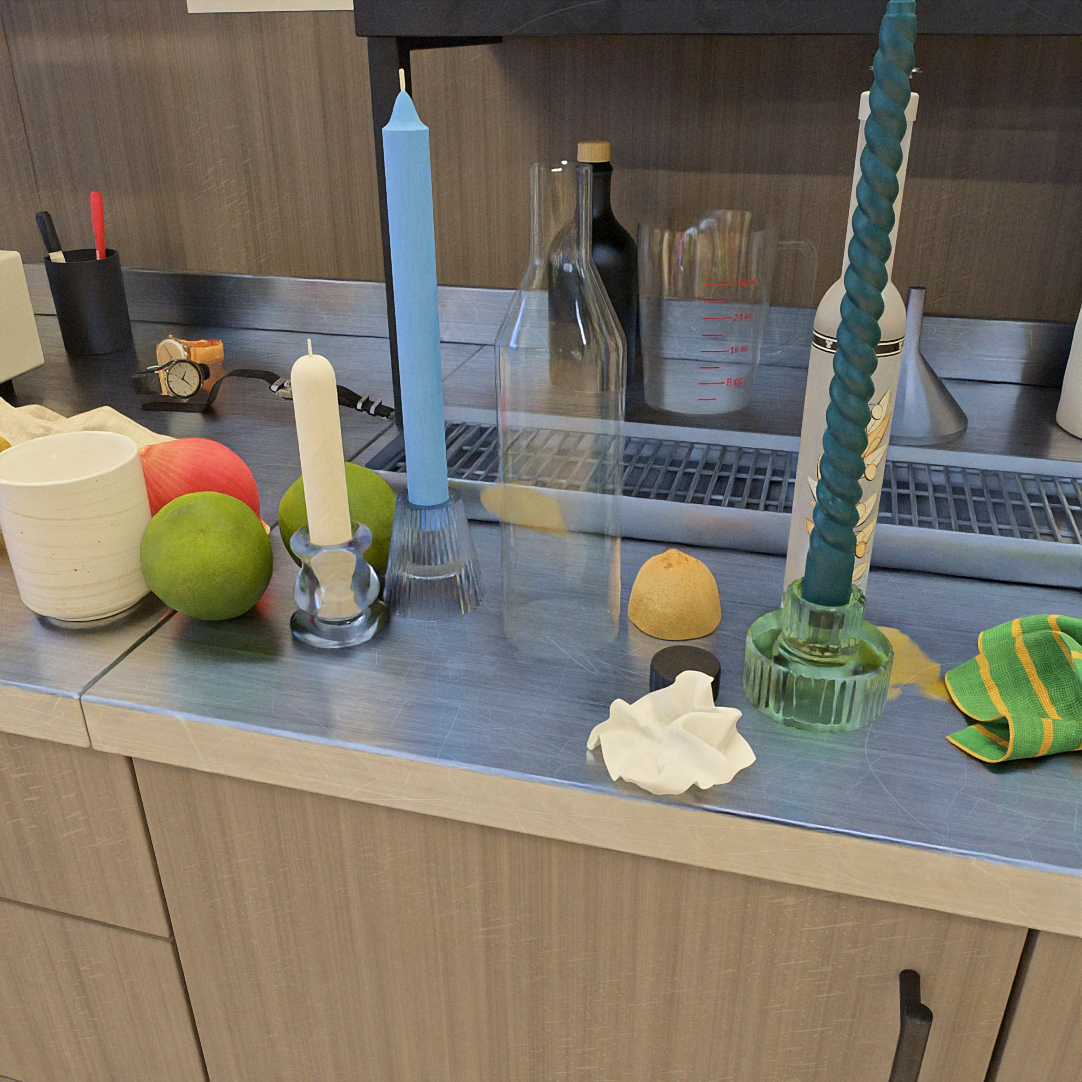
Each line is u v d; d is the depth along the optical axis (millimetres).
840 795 455
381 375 995
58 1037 727
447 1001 592
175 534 547
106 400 938
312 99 1028
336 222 1078
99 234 1065
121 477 565
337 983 612
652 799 455
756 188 952
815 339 499
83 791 598
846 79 893
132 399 939
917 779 463
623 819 463
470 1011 590
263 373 892
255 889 594
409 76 756
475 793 480
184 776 568
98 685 535
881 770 469
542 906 537
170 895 619
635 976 541
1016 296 932
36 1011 720
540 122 979
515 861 528
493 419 819
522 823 481
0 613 601
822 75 897
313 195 1072
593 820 468
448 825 529
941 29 625
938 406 829
